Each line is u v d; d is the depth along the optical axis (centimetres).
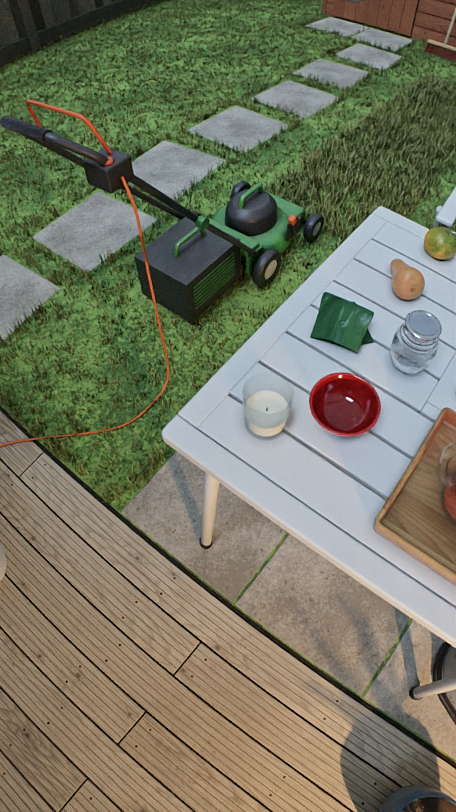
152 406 171.3
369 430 84.5
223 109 282.2
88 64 337.1
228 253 177.3
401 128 271.5
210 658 128.8
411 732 116.9
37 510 151.6
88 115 285.7
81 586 139.4
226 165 243.9
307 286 101.1
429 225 218.5
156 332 185.9
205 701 123.6
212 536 147.3
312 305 99.2
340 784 110.0
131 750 115.5
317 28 372.7
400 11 352.8
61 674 125.9
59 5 352.9
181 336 186.8
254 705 121.9
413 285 94.5
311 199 220.6
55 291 200.7
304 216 219.6
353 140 259.7
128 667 127.4
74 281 203.8
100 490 155.6
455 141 265.1
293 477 79.8
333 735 116.9
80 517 150.6
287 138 261.6
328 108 283.2
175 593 138.5
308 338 94.2
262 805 108.5
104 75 321.8
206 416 85.8
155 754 115.0
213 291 184.1
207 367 179.2
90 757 114.1
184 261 172.8
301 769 112.5
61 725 118.4
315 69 318.2
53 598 137.3
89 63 334.8
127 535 147.6
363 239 108.9
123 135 266.1
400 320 96.4
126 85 308.8
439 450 80.9
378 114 277.9
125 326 188.3
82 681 125.0
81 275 202.8
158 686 124.8
